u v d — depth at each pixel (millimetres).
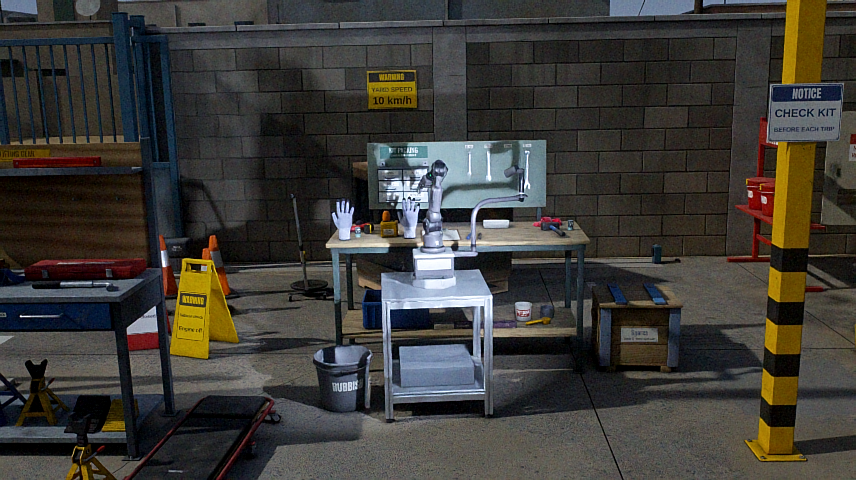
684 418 4120
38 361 5163
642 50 7265
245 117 7519
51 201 4095
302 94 7456
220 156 7602
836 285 6527
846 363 4822
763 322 5629
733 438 3885
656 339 4713
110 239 4125
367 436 3997
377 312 4862
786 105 3365
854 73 7236
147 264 4145
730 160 7441
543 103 7391
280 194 7657
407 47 7335
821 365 4799
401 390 4175
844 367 4759
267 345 5380
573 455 3752
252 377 4813
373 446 3888
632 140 7430
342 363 4496
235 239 7762
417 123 7473
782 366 3601
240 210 7702
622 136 7426
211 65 7432
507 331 4796
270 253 7777
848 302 6054
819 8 3286
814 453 3714
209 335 5503
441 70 7364
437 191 4118
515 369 4850
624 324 4712
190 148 7598
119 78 6999
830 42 7189
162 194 7447
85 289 3747
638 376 4696
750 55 7237
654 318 4689
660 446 3821
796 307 3544
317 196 7646
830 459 3654
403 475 3601
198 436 3800
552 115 7411
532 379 4687
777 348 3586
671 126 7391
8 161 4061
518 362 4965
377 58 7365
